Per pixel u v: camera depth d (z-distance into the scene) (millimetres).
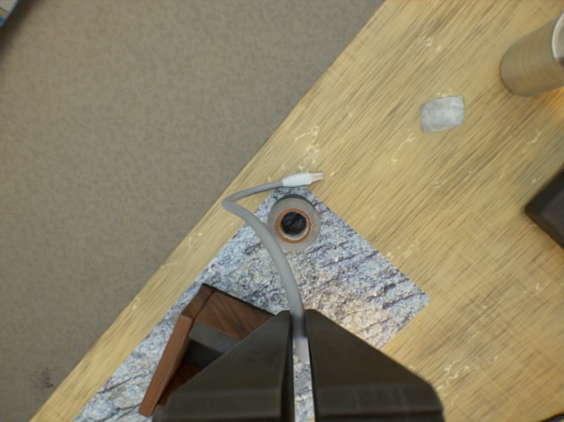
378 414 54
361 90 273
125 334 313
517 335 298
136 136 1162
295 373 309
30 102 1159
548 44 215
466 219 285
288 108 1127
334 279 295
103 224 1212
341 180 284
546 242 285
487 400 308
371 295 296
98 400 322
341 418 55
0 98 1161
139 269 1231
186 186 1180
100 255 1230
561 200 247
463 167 279
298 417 316
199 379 67
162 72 1127
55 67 1139
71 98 1152
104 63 1130
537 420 309
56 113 1161
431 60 268
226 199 211
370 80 272
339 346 84
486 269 290
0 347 1300
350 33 1086
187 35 1107
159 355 312
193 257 299
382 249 291
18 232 1230
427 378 307
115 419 324
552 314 294
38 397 1326
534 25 261
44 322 1278
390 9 264
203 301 266
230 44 1105
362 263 292
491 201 282
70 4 1107
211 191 1179
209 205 1186
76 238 1224
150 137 1160
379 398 56
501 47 264
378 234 290
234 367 73
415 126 276
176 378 281
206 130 1149
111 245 1222
